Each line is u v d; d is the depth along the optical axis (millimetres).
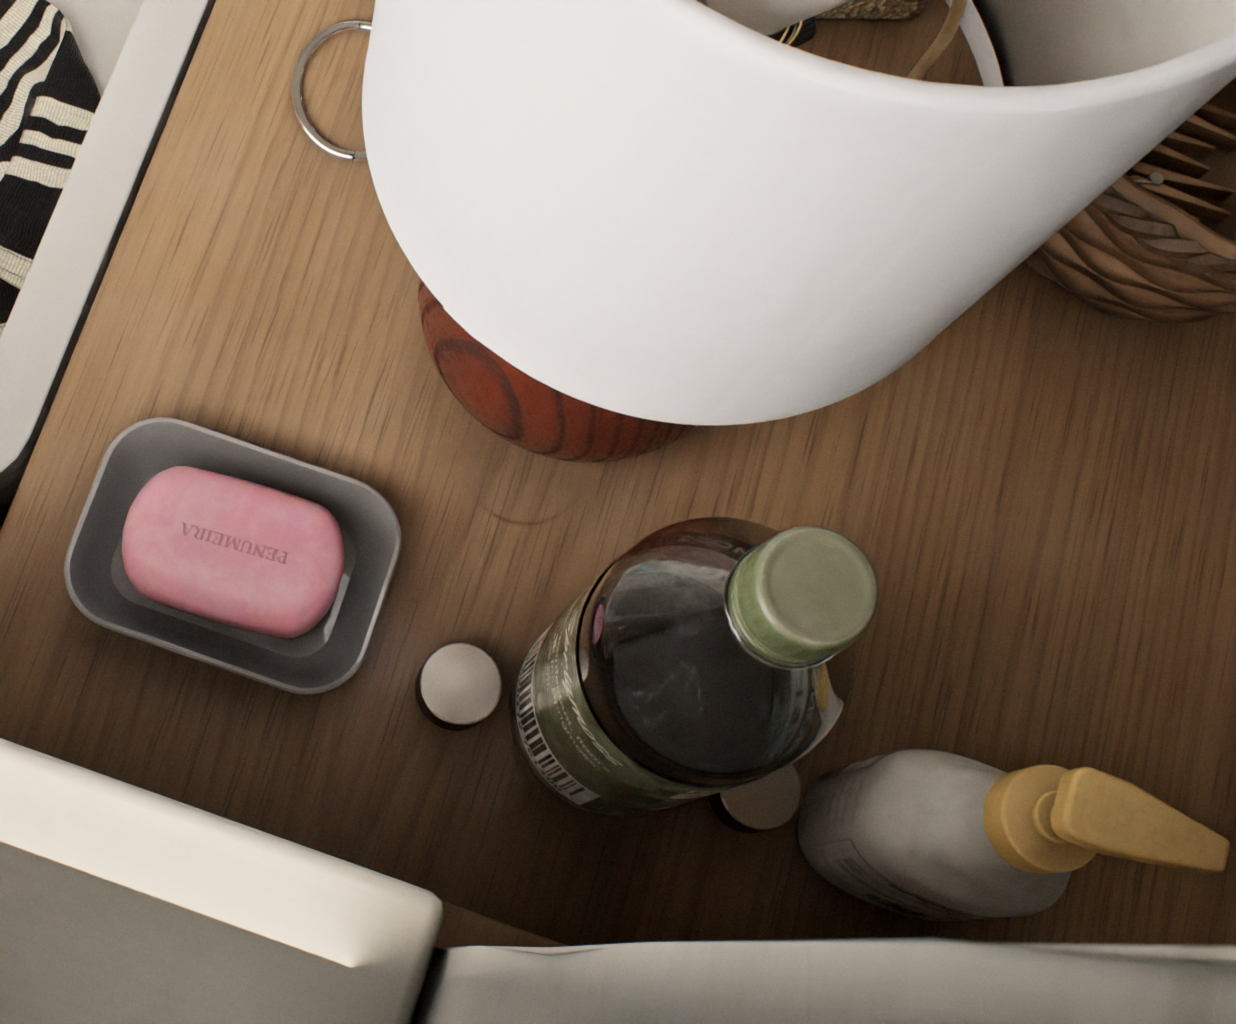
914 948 142
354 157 747
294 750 674
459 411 718
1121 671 696
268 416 715
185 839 449
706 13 318
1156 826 504
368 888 447
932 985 136
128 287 729
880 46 777
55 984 437
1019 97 315
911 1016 138
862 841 602
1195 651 700
